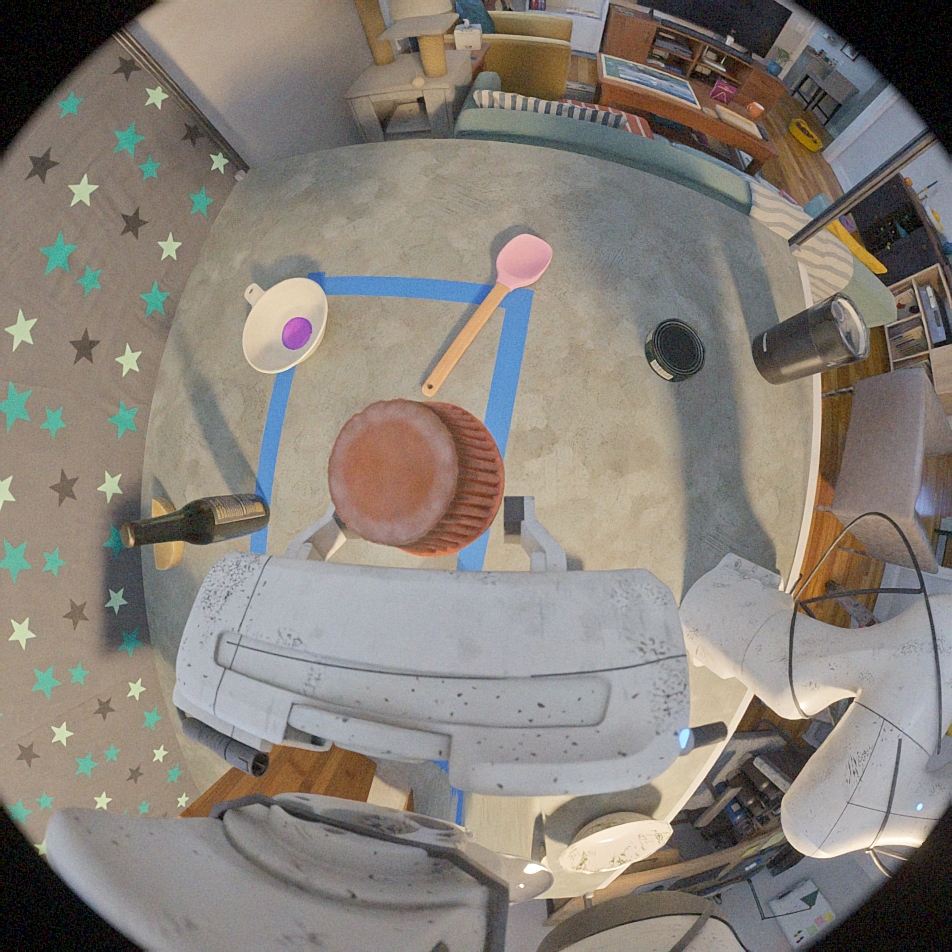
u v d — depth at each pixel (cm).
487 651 9.3
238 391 43.5
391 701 8.4
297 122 54.2
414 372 41.8
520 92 99.0
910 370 52.2
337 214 41.9
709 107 72.7
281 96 42.0
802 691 17.3
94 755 21.2
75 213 13.5
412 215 41.2
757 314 38.4
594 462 40.8
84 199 13.6
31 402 18.4
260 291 38.3
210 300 43.7
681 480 40.1
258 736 7.3
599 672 8.4
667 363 36.9
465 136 51.0
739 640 28.1
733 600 32.8
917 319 65.7
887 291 39.7
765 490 39.2
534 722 7.7
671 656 7.9
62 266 16.2
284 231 42.5
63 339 21.7
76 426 28.4
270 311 40.6
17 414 16.0
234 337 43.4
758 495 39.3
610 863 36.3
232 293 43.3
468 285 41.1
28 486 19.6
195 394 44.1
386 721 7.8
